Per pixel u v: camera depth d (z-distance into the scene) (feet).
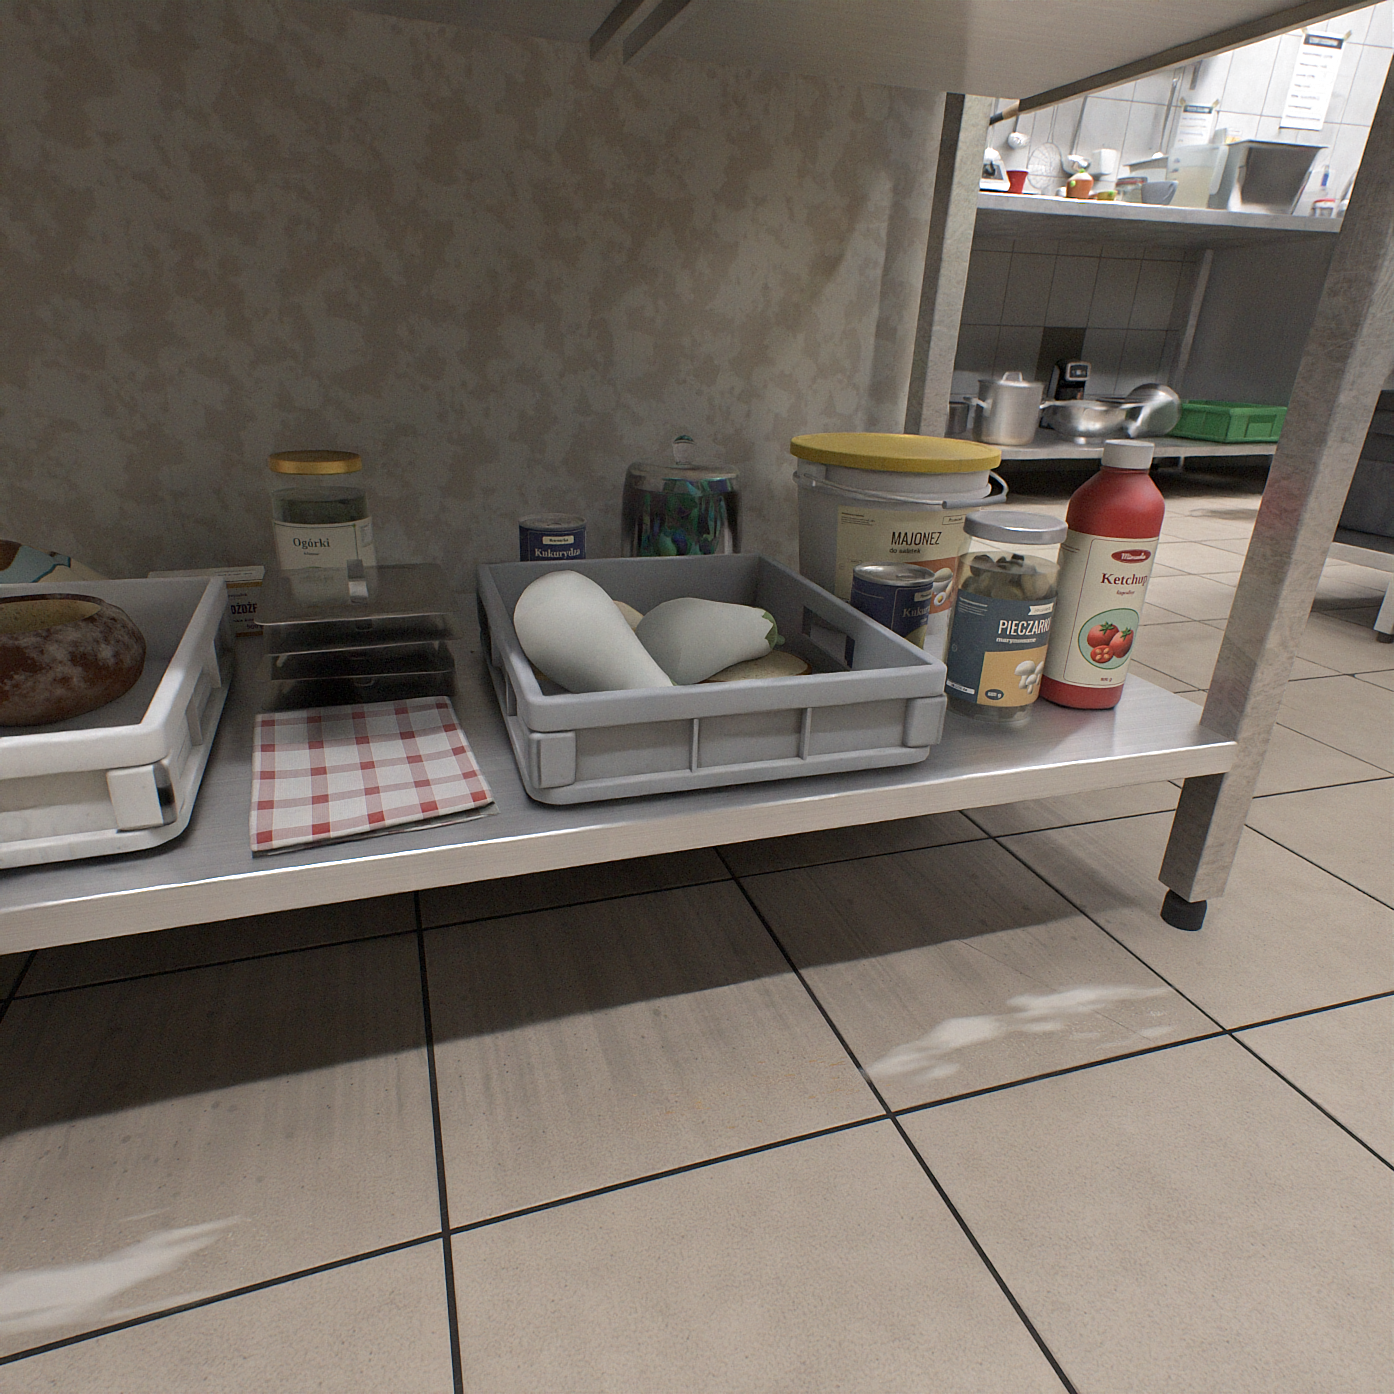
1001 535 2.409
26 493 3.242
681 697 2.044
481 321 3.493
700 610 2.514
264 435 3.403
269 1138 2.022
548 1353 1.628
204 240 3.138
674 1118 2.103
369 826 1.923
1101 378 12.302
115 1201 1.878
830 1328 1.685
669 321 3.713
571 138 3.370
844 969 2.608
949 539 3.209
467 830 1.984
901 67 2.731
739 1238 1.838
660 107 3.426
